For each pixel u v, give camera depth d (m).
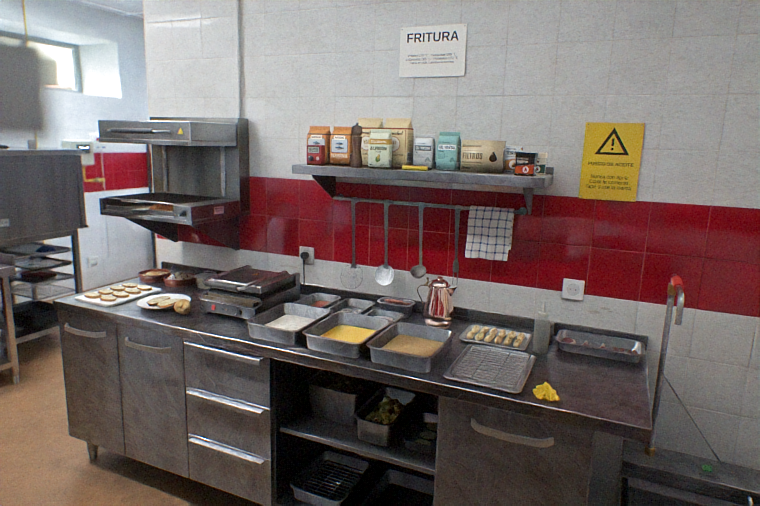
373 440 2.143
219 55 2.824
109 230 5.831
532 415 1.718
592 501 2.399
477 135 2.338
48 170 4.036
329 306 2.584
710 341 2.099
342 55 2.536
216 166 2.836
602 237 2.199
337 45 2.539
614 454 2.325
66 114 5.251
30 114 0.236
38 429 3.122
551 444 1.718
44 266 4.248
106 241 5.811
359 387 2.428
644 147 2.082
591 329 2.258
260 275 2.572
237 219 2.930
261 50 2.714
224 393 2.283
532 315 2.371
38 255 4.104
